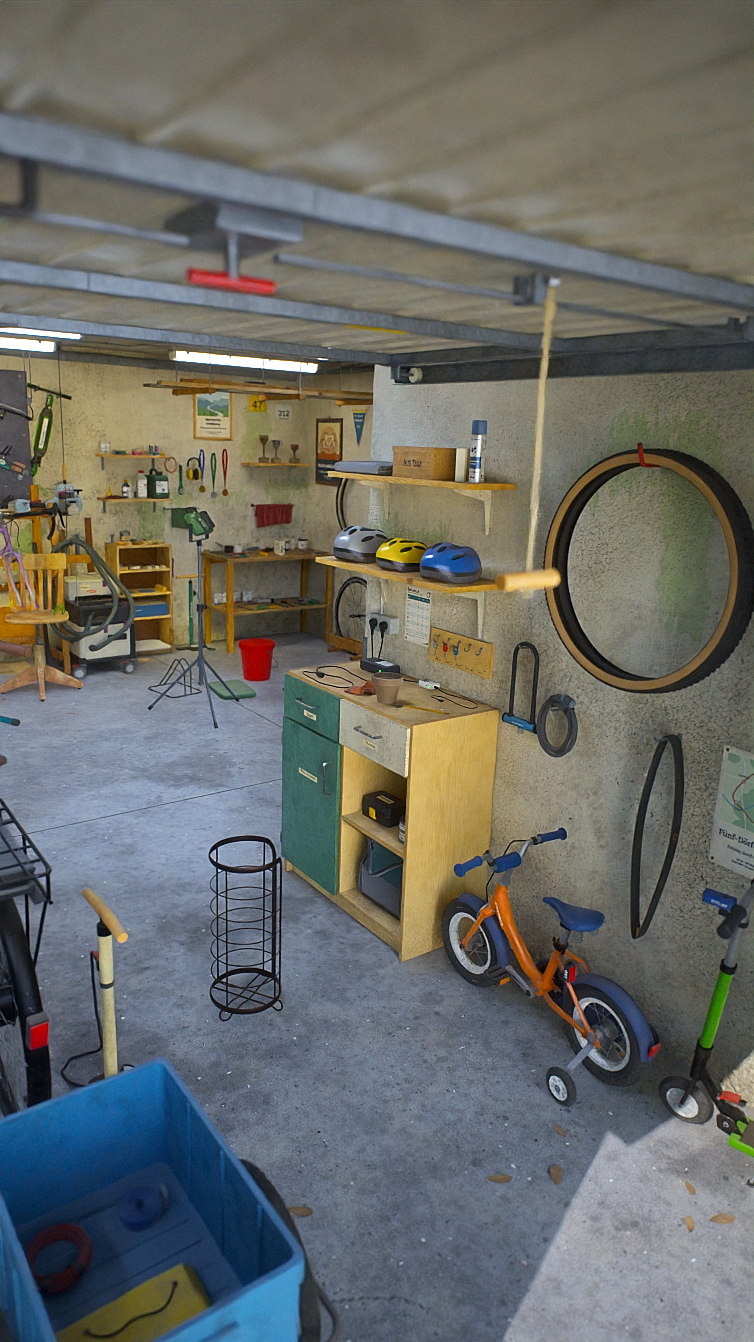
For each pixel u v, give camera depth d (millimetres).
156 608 7467
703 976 2641
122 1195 1895
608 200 957
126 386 7174
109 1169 1909
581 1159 2353
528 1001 3015
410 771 3031
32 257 1398
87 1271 1721
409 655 3623
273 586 8390
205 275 1040
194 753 5240
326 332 2234
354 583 7905
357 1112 2488
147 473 7434
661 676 2639
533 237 1083
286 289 1609
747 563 2281
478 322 1947
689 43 583
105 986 2371
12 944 2096
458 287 1253
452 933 3149
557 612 2774
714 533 2442
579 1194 2242
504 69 614
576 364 2192
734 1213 2203
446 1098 2554
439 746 3083
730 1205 2226
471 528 3232
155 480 7248
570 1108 2533
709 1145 2417
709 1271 2044
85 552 7279
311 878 3639
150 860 3908
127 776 4852
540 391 1160
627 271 1190
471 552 3093
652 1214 2191
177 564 7774
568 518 2744
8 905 2163
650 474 2585
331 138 768
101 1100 1857
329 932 3391
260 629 8411
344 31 585
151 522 7550
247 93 697
